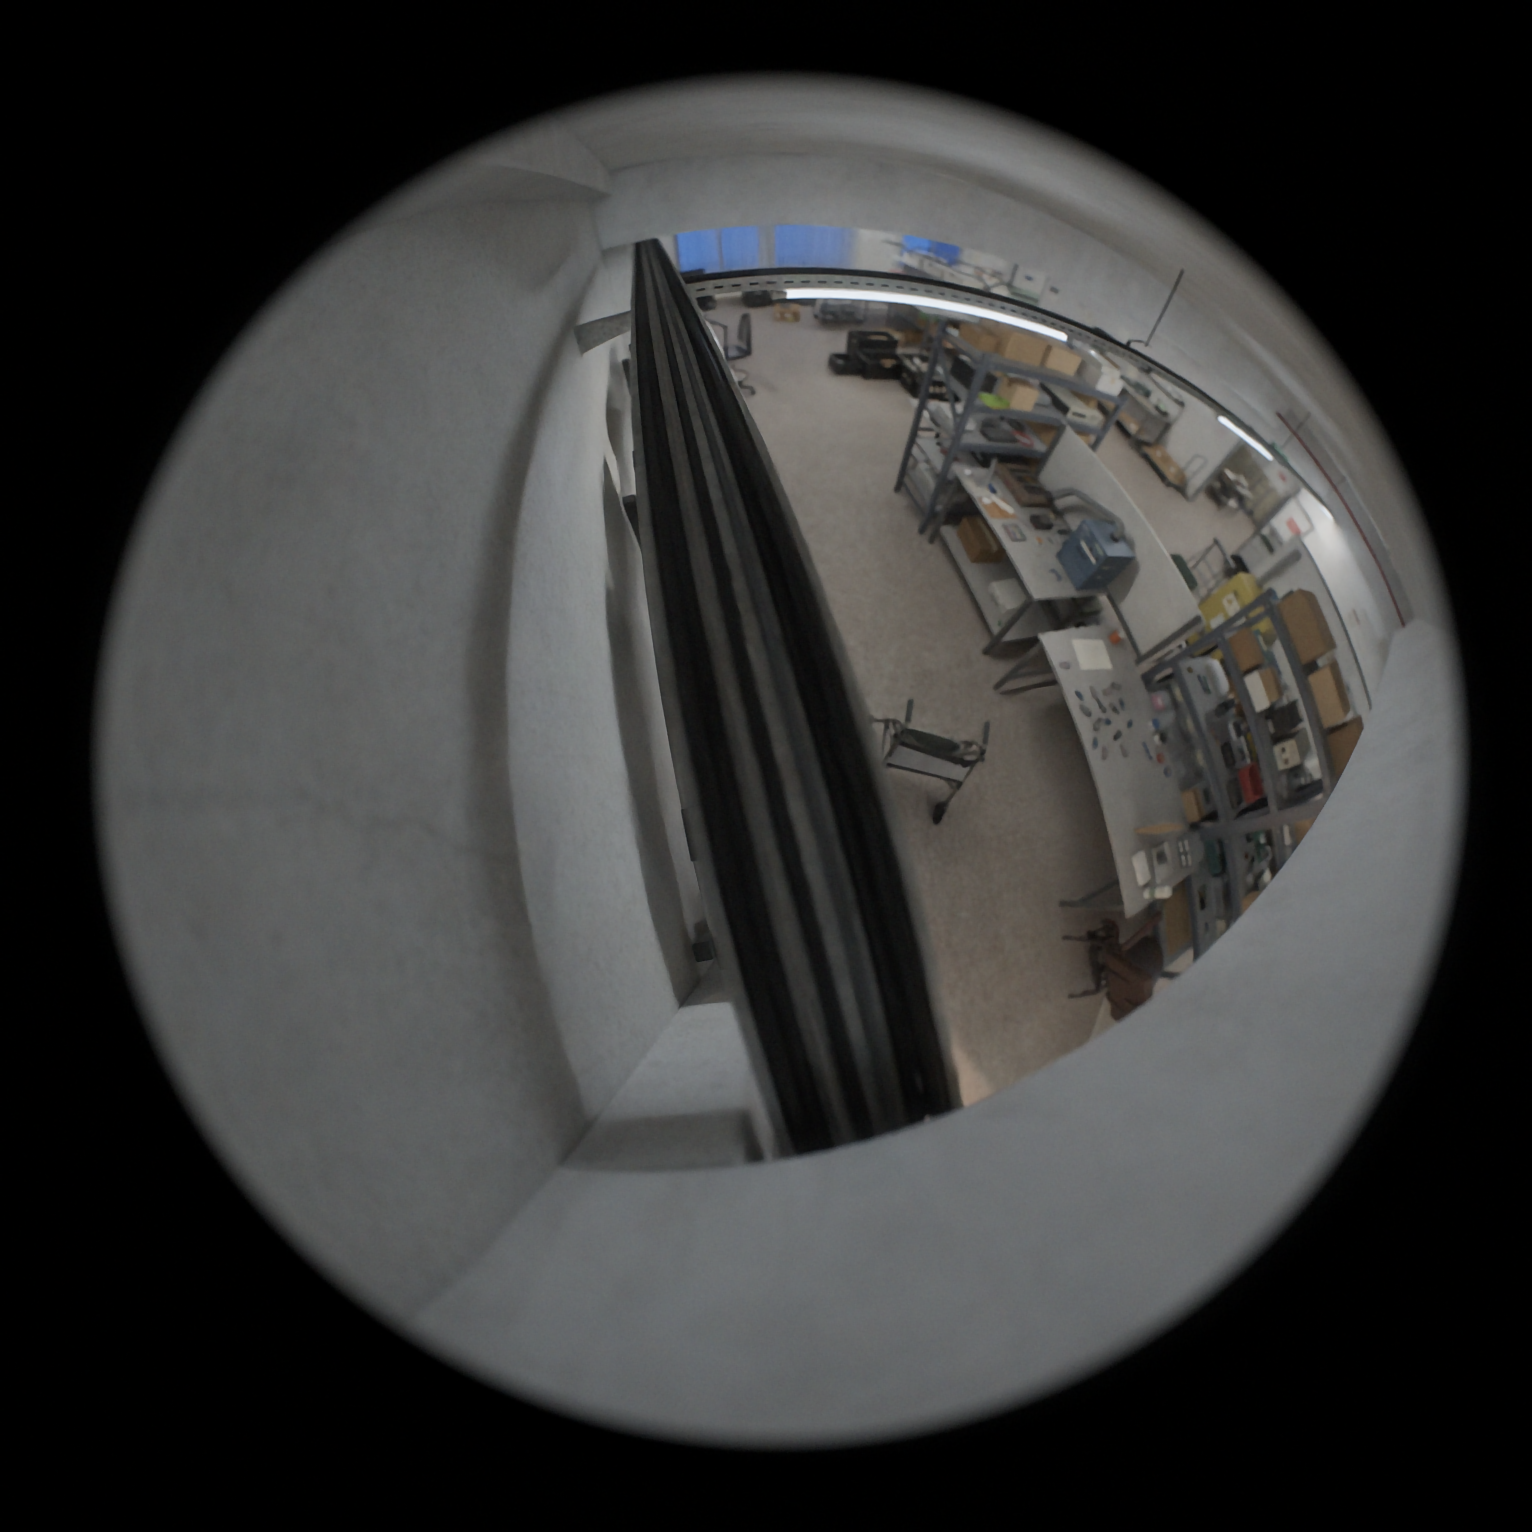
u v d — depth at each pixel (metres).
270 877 0.090
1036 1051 2.349
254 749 0.091
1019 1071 2.314
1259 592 2.141
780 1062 0.280
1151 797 2.030
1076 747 2.918
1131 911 1.866
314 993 0.094
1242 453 3.627
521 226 0.212
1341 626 1.210
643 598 1.351
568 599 0.616
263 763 0.097
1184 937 2.336
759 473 0.421
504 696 0.378
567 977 0.360
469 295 0.196
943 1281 0.072
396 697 0.215
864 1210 0.141
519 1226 0.116
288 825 0.109
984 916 2.622
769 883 0.349
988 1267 0.071
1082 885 2.657
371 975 0.139
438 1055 0.161
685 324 0.602
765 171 0.602
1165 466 3.939
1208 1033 0.142
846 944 0.327
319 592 0.136
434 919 0.210
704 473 0.452
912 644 3.103
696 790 0.367
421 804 0.228
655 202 0.725
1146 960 1.884
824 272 0.717
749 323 2.959
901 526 3.406
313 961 0.102
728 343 4.473
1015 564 2.318
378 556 0.190
